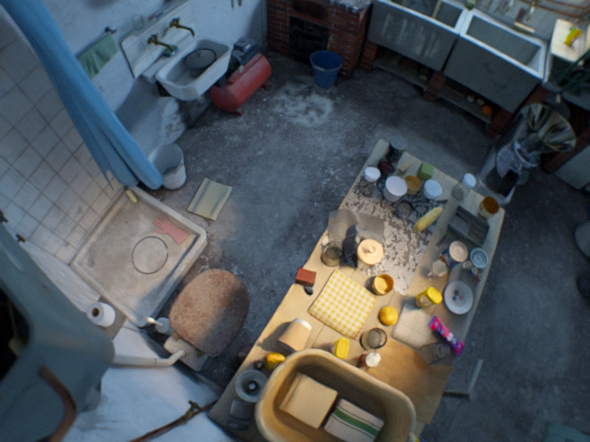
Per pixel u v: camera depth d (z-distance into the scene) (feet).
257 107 9.178
